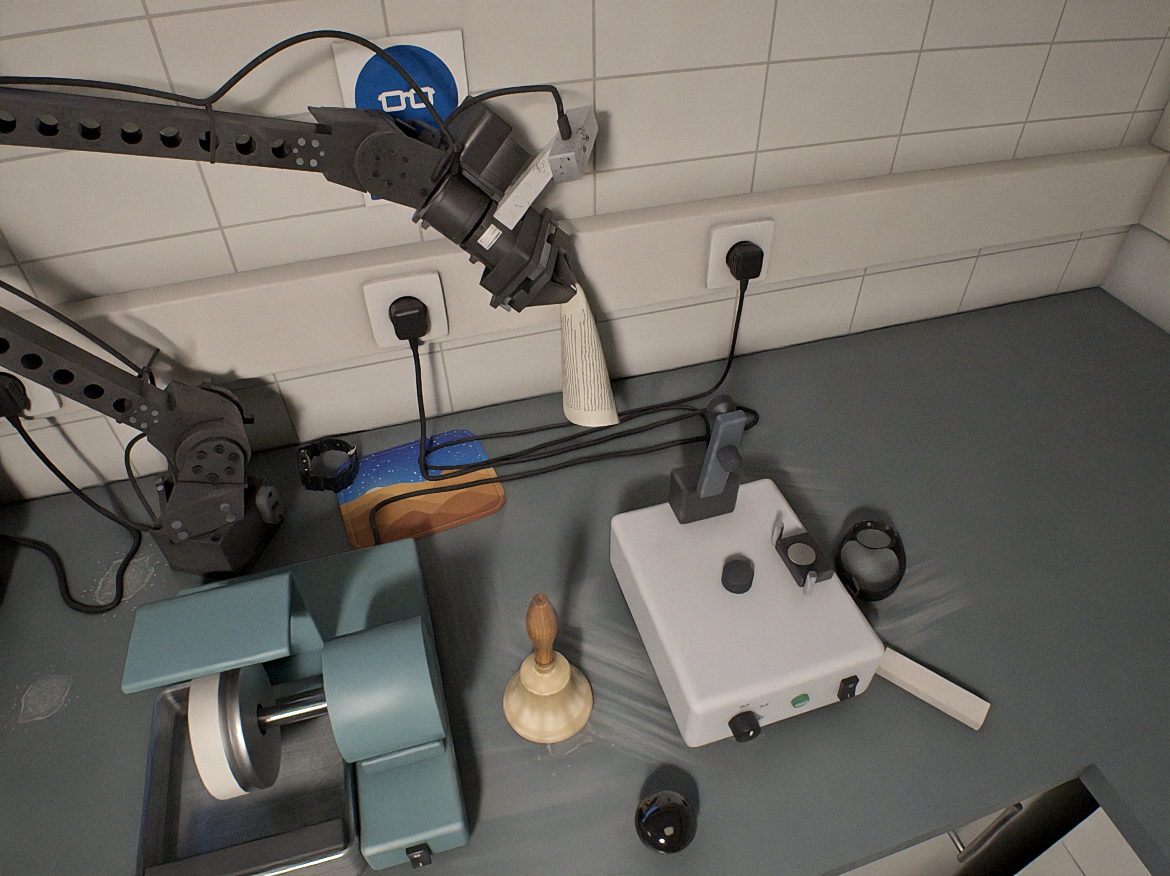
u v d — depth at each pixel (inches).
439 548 31.47
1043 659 26.84
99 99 20.15
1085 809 40.92
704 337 39.84
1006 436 36.07
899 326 43.40
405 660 20.83
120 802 23.44
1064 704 25.46
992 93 34.80
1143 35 34.95
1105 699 25.52
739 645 23.95
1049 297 45.72
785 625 24.47
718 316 39.16
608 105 29.99
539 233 27.71
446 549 31.42
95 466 33.94
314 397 35.11
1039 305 45.02
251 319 29.80
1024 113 36.11
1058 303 45.19
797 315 40.76
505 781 24.03
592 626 28.47
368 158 23.48
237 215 28.50
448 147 25.46
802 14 29.70
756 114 32.12
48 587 30.07
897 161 35.89
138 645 19.82
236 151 21.97
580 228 32.07
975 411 37.53
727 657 23.63
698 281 35.20
